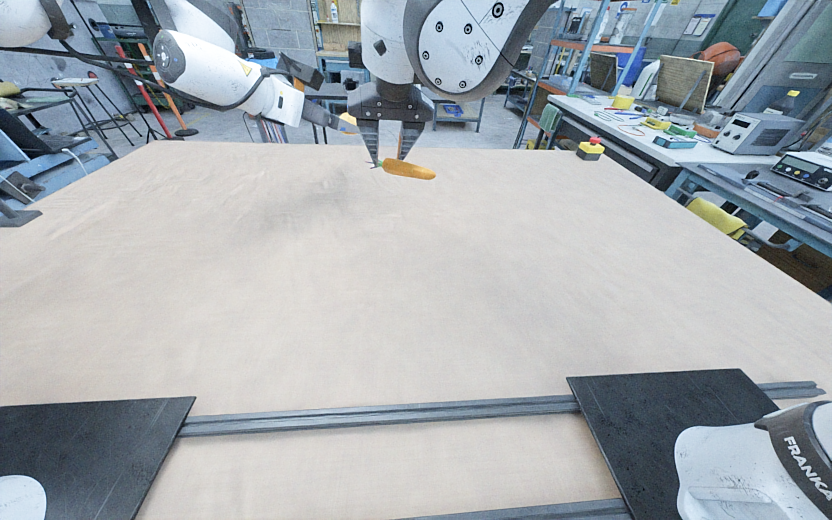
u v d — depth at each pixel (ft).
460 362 1.409
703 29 18.964
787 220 2.792
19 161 5.150
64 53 1.246
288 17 11.420
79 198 2.363
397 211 2.465
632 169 4.873
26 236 1.964
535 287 1.839
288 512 0.958
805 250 4.728
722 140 4.451
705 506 0.931
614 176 3.302
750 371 1.454
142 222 2.155
